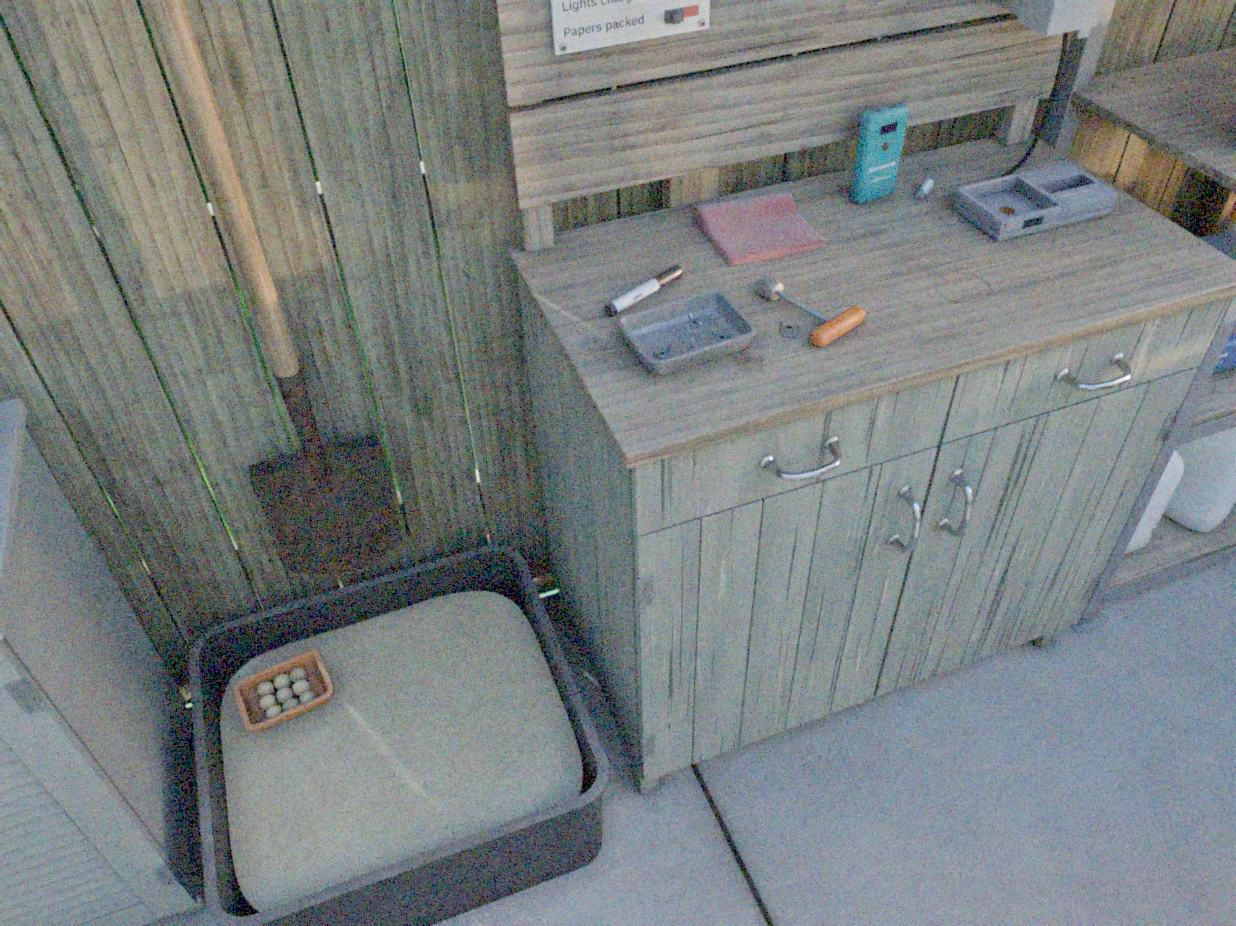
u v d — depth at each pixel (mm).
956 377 1247
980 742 1763
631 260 1392
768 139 1416
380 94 1298
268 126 1274
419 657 1745
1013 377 1281
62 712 1199
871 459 1285
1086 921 1532
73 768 1239
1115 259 1352
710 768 1744
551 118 1278
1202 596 1984
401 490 1753
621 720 1656
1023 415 1344
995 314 1267
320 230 1389
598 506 1374
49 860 1342
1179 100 1550
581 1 1188
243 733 1644
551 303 1320
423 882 1450
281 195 1338
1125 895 1559
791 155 1592
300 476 1558
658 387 1182
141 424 1485
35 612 1203
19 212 1233
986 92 1501
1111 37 1670
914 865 1605
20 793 1240
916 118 1485
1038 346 1234
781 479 1245
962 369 1209
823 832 1651
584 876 1611
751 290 1326
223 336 1441
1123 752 1739
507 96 1238
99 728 1313
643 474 1147
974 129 1692
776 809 1684
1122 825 1642
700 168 1406
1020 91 1523
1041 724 1785
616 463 1208
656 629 1358
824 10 1317
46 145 1196
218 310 1412
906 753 1752
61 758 1220
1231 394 1640
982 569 1575
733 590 1364
